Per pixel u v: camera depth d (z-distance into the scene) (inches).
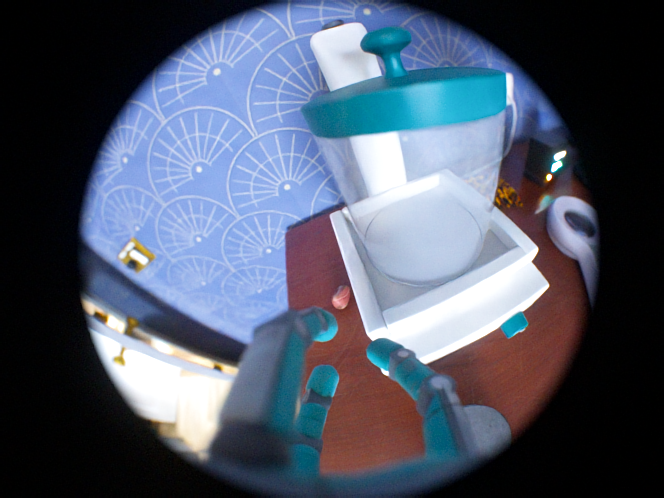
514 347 5.88
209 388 48.73
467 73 2.25
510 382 5.10
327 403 4.10
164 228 14.33
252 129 11.19
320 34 4.48
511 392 4.82
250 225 16.82
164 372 48.87
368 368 8.05
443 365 6.90
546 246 7.57
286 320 2.59
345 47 4.96
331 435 6.41
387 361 4.21
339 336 9.57
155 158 9.99
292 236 16.23
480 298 5.92
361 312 6.57
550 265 6.92
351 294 10.90
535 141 8.22
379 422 6.27
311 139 12.75
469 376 6.12
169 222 14.11
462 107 2.30
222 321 27.72
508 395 4.81
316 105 3.32
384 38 2.67
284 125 11.57
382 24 7.10
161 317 24.17
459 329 5.63
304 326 2.95
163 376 47.59
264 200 15.44
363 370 8.06
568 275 6.06
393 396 6.84
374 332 5.97
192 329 28.31
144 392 36.96
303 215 17.39
